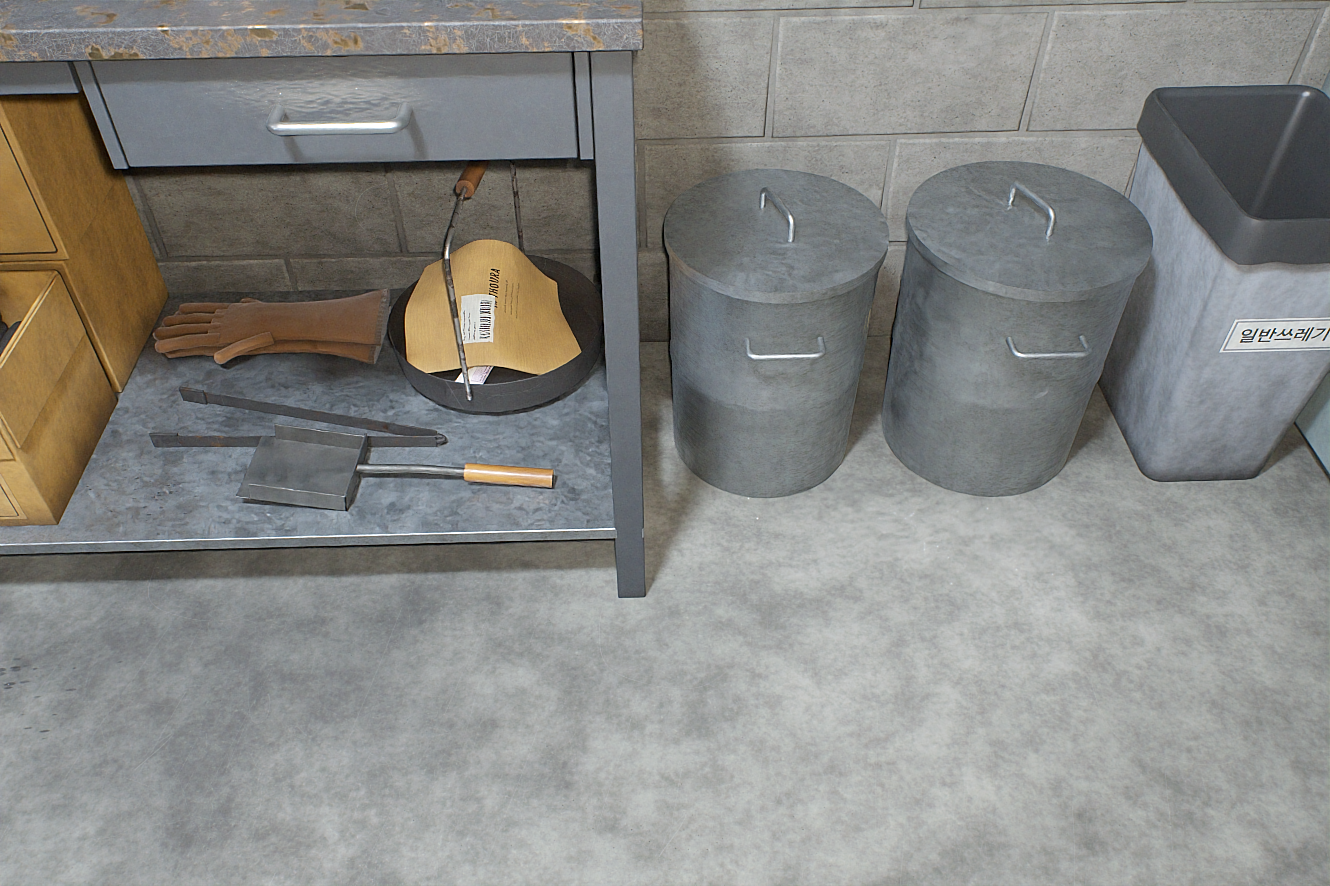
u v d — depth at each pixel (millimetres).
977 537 1664
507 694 1469
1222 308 1483
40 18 991
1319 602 1572
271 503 1517
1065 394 1585
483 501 1518
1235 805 1349
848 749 1407
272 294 1867
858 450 1801
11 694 1474
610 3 1007
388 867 1298
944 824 1333
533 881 1285
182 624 1555
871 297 1551
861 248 1502
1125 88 1688
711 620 1555
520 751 1408
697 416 1664
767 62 1642
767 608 1570
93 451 1592
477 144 1083
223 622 1557
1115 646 1519
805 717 1441
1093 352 1549
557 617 1560
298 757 1403
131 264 1727
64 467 1511
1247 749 1404
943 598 1581
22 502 1458
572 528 1481
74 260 1552
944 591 1590
